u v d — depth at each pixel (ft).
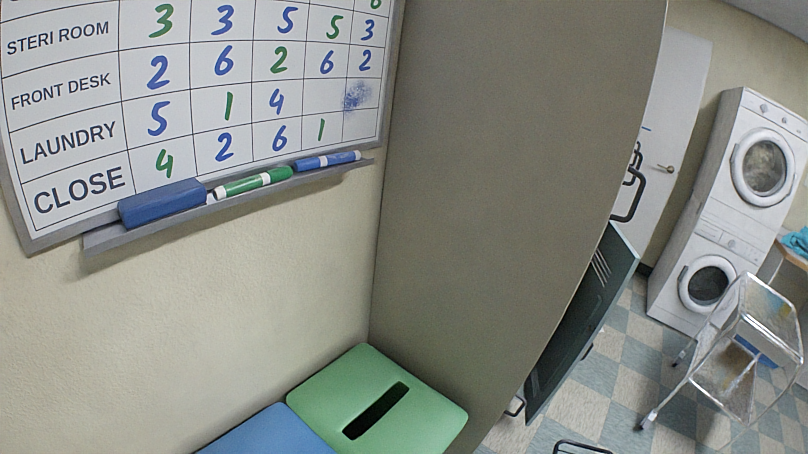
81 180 0.837
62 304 0.898
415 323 2.674
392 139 2.209
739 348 3.773
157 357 1.389
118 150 0.925
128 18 0.741
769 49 3.831
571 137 1.482
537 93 1.514
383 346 3.086
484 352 2.299
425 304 2.526
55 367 0.889
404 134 2.132
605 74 1.264
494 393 2.366
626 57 1.169
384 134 2.186
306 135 1.640
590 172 1.476
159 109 0.999
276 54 1.297
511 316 2.054
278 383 2.334
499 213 1.887
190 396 1.650
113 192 0.963
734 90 4.208
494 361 2.265
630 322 6.211
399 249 2.509
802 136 3.008
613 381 4.780
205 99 1.137
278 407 2.207
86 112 0.767
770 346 2.379
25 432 0.714
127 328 1.204
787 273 4.807
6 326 0.663
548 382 3.549
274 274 1.903
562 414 4.232
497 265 2.007
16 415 0.680
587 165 1.475
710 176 5.023
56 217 0.786
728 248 4.756
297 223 1.898
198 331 1.575
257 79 1.284
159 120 1.017
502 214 1.877
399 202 2.355
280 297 2.017
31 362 0.776
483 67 1.643
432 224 2.231
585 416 4.177
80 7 0.578
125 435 1.283
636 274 8.029
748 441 3.067
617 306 6.695
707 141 5.873
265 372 2.162
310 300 2.272
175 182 1.175
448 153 1.973
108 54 0.746
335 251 2.283
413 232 2.363
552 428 4.018
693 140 6.128
